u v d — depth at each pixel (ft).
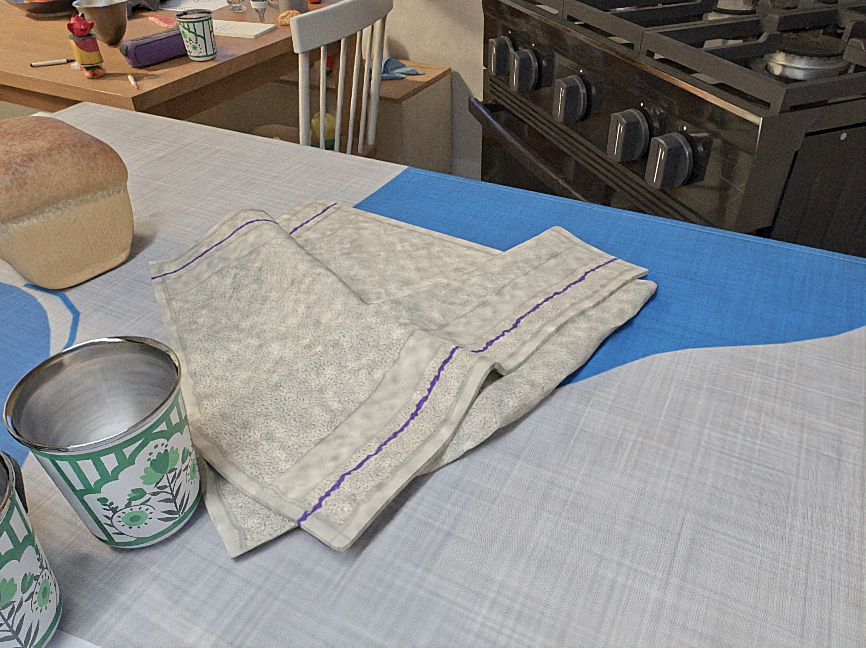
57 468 1.011
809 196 2.661
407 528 1.207
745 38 3.236
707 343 1.605
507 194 2.253
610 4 3.587
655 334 1.637
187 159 2.543
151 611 1.091
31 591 0.968
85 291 1.841
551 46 3.604
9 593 0.922
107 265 1.899
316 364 1.476
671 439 1.364
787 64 2.866
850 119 2.499
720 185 2.645
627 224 2.073
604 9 3.592
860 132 2.559
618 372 1.529
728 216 2.642
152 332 1.687
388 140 7.581
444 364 1.407
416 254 1.931
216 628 1.066
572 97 3.398
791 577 1.115
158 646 1.045
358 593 1.109
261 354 1.586
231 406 1.366
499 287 1.730
